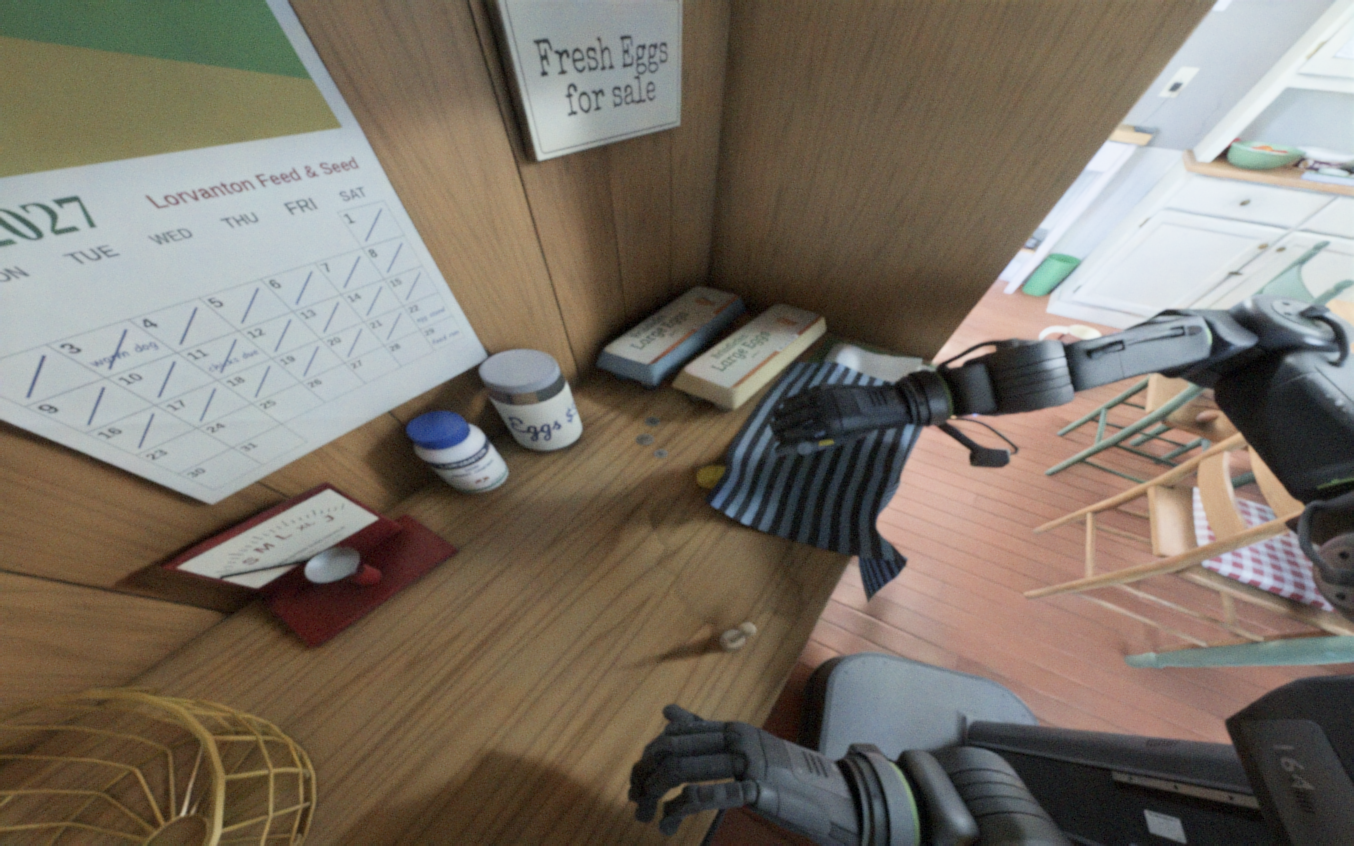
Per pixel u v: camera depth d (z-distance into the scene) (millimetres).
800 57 499
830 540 487
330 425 375
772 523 500
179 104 220
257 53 231
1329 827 267
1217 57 1837
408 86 296
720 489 496
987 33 422
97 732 301
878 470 559
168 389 277
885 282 668
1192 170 1859
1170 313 409
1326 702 284
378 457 444
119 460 277
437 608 419
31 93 188
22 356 224
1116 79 410
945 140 501
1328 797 270
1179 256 2118
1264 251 1981
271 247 279
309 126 262
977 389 345
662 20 409
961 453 1753
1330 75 1598
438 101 315
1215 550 869
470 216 381
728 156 621
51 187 203
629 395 646
